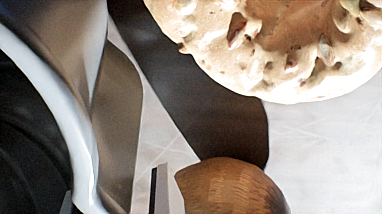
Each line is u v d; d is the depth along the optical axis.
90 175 0.143
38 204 0.279
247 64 0.202
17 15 0.125
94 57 0.167
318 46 0.197
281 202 0.242
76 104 0.134
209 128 0.258
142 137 0.268
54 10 0.148
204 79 0.243
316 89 0.204
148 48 0.239
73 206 0.180
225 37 0.197
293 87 0.206
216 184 0.234
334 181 0.264
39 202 0.279
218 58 0.201
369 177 0.259
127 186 0.173
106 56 0.197
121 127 0.184
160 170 0.181
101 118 0.178
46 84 0.128
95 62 0.168
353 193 0.266
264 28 0.200
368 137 0.246
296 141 0.254
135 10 0.229
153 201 0.170
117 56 0.206
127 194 0.171
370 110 0.238
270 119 0.249
